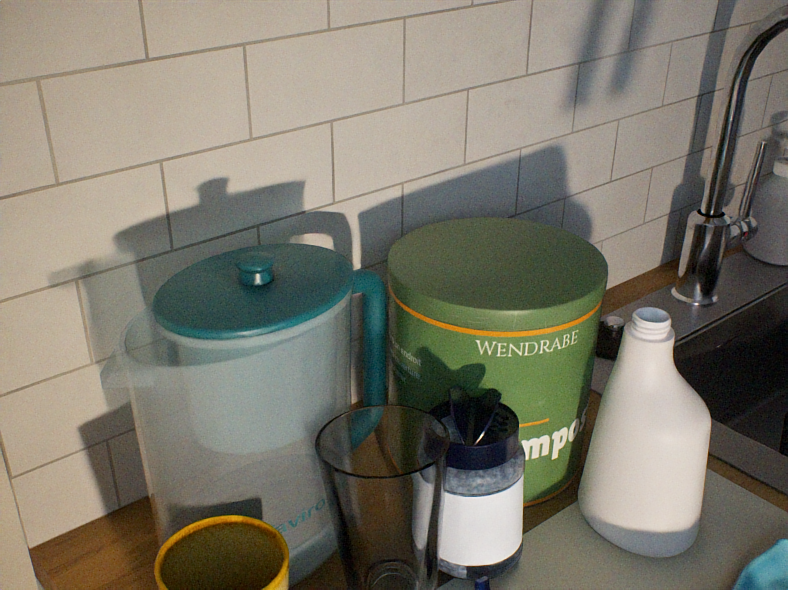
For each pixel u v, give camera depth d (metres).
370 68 0.755
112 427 0.734
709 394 1.095
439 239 0.777
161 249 0.697
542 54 0.880
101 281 0.675
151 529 0.751
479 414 0.672
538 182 0.954
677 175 1.119
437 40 0.789
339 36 0.723
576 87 0.931
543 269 0.729
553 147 0.946
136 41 0.619
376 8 0.734
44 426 0.694
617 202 1.061
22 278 0.635
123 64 0.620
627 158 1.038
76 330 0.678
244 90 0.688
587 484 0.732
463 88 0.831
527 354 0.693
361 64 0.747
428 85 0.803
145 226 0.680
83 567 0.713
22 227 0.621
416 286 0.702
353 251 0.825
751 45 0.931
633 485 0.687
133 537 0.742
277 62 0.696
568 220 1.014
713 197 1.023
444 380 0.716
